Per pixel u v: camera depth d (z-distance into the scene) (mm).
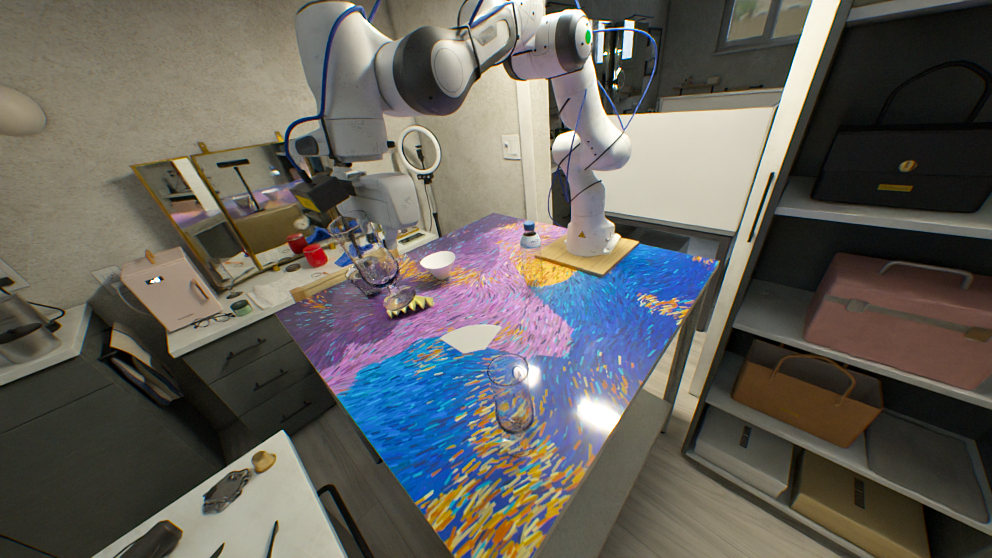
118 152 1197
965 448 886
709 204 1588
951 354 660
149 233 1315
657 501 1214
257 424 1442
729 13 3803
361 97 410
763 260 1052
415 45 377
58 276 1179
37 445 996
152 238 1325
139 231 1293
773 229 994
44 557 1081
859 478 1052
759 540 1085
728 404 1083
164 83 1230
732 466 1175
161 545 470
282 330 1404
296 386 1524
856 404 844
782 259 1015
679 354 1183
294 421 1567
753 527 1116
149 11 1158
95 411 1067
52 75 1054
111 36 1115
